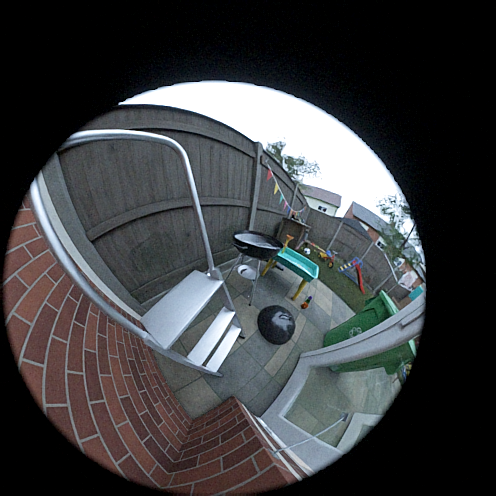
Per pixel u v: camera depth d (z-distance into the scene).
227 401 0.437
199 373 0.620
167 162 0.262
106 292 0.479
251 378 0.573
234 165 0.453
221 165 0.423
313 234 2.890
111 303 0.498
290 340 0.753
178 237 0.743
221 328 0.479
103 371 0.170
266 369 0.608
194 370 0.636
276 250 0.583
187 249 0.883
